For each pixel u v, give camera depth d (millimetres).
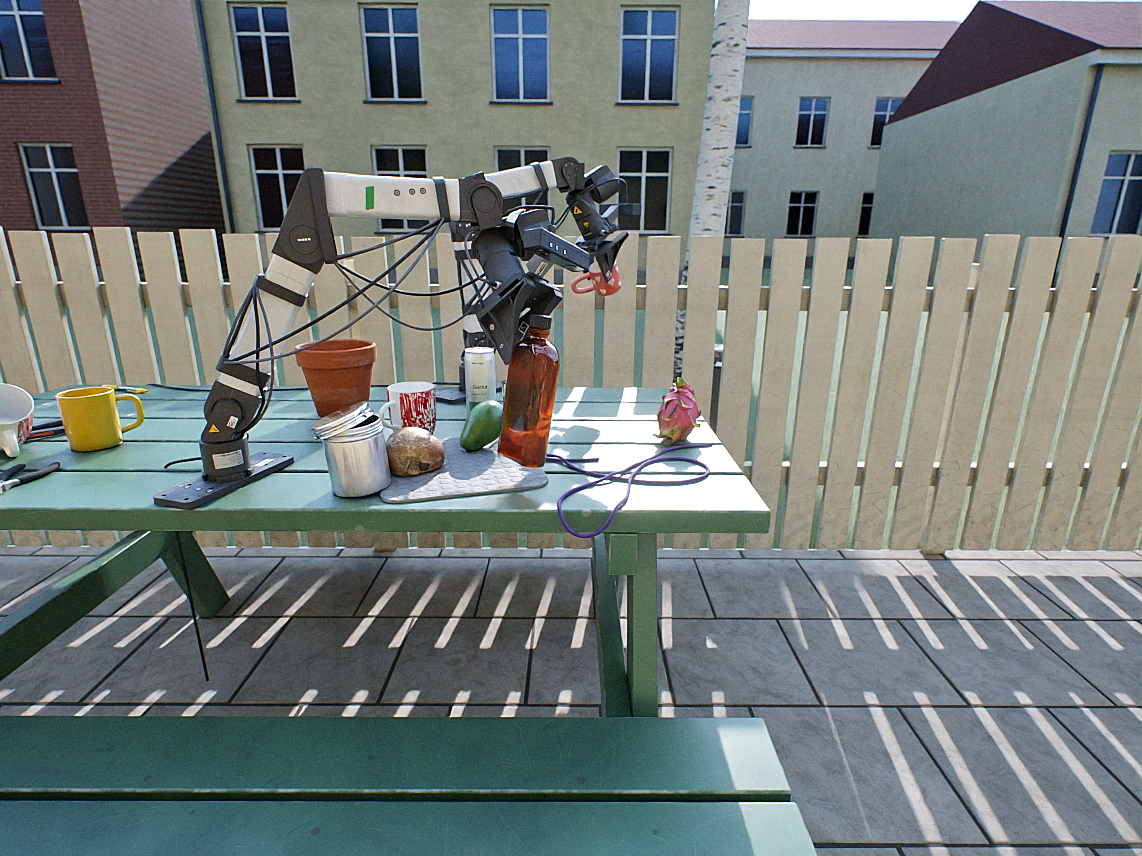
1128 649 1703
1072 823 1192
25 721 853
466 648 1689
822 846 1147
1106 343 1916
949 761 1332
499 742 823
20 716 861
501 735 834
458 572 2069
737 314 1885
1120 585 2019
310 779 765
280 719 859
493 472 956
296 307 869
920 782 1281
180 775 769
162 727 844
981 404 1973
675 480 940
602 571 1314
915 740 1388
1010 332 1904
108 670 1596
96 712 1455
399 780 764
